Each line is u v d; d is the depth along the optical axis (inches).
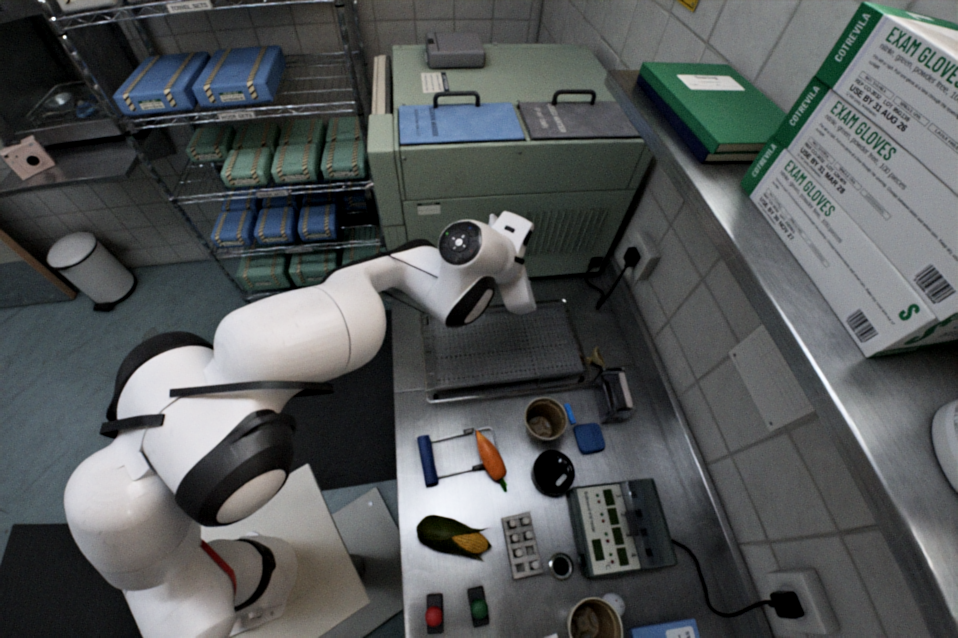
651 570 29.04
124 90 43.86
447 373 36.08
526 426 33.74
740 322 25.79
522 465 33.18
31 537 54.99
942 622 8.16
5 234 65.18
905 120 10.10
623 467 33.43
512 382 37.49
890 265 11.12
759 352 24.18
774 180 15.13
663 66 20.92
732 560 26.82
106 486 12.48
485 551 29.38
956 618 7.91
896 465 10.12
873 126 11.08
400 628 53.21
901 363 12.08
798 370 12.51
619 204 36.25
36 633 47.89
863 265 11.95
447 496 31.50
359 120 50.73
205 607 18.08
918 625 15.12
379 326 17.83
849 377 11.69
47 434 64.59
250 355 13.48
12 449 62.45
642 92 21.53
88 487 12.30
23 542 54.40
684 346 32.21
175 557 15.52
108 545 12.58
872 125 11.11
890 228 11.00
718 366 28.42
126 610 51.29
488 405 36.08
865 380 11.65
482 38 59.31
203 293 83.97
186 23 50.62
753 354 24.69
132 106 44.36
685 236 30.69
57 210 70.76
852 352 12.24
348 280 18.55
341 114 66.18
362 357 17.43
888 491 9.76
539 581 28.39
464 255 21.97
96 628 49.51
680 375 33.12
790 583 21.41
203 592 18.49
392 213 33.27
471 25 57.51
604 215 37.08
